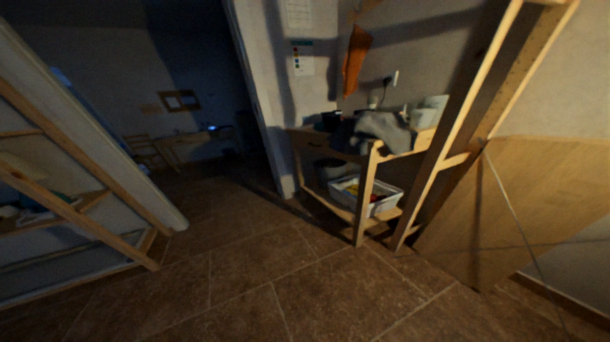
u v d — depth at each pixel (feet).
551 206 1.589
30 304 2.841
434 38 2.086
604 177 1.335
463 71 1.317
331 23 3.177
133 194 3.428
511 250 1.895
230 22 2.936
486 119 1.877
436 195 2.866
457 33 1.900
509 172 1.778
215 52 8.361
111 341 2.217
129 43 7.130
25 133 2.143
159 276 3.084
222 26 7.568
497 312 2.061
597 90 1.354
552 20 1.332
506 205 1.852
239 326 2.218
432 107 2.041
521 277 2.260
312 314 2.255
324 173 3.917
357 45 2.846
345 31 3.130
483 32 1.156
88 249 3.252
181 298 2.655
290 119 3.891
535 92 1.609
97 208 3.307
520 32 1.551
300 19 2.947
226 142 10.942
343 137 2.058
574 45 1.362
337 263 2.935
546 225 1.640
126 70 7.512
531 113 1.678
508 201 1.789
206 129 10.067
